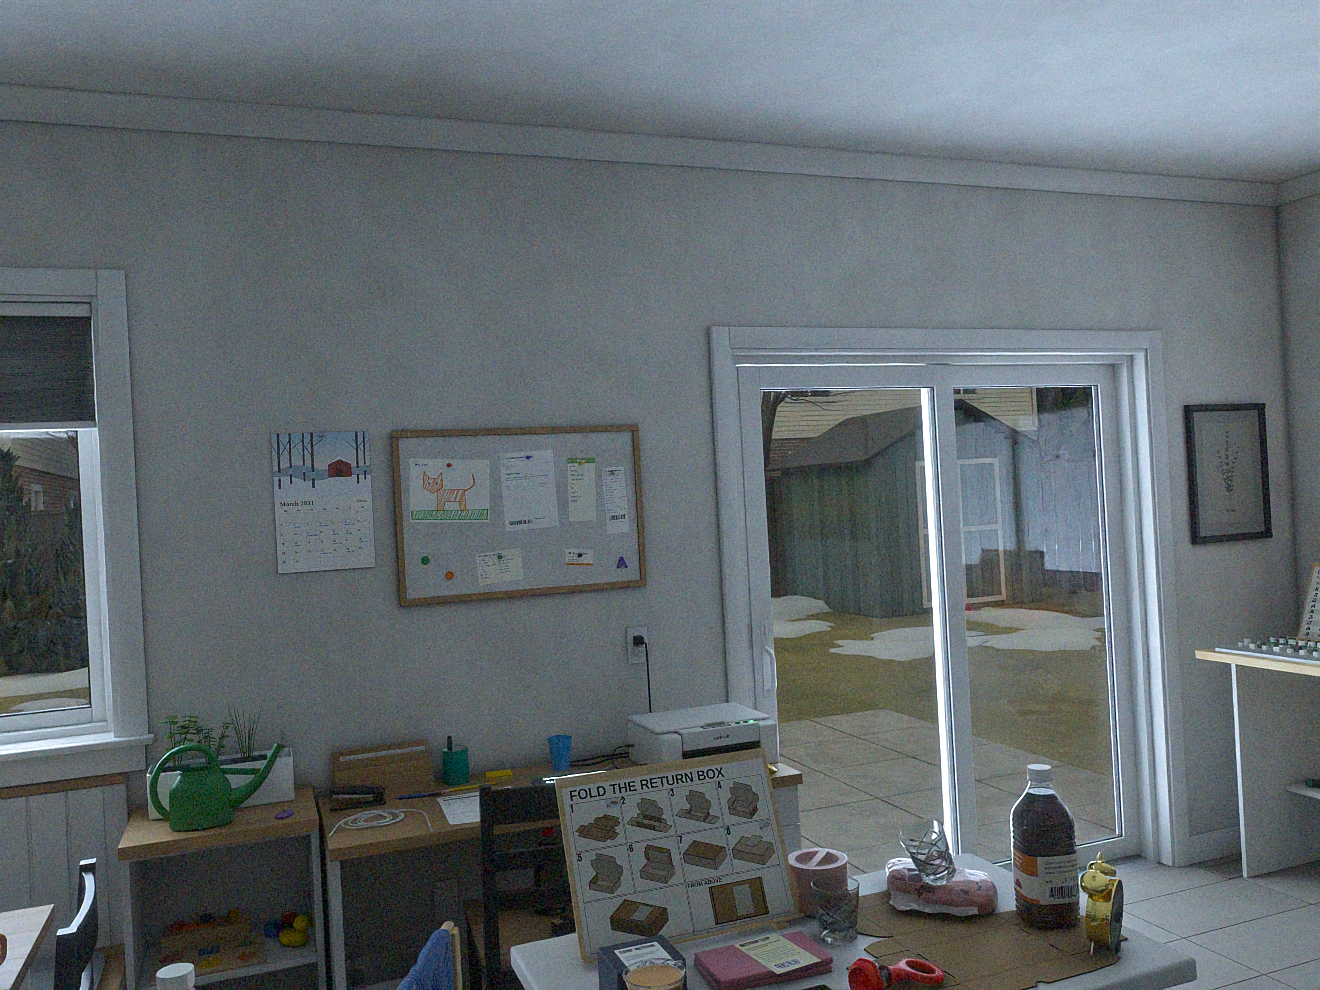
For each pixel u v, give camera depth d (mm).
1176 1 2648
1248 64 3088
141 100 2889
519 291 3308
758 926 2031
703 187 3542
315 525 3072
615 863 1974
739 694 3530
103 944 2832
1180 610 4251
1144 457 4236
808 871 2053
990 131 3559
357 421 3124
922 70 3003
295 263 3072
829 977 1803
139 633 2889
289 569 3042
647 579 3439
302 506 3060
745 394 3666
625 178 3443
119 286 2891
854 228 3748
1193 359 4307
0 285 2793
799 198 3672
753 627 3657
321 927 2743
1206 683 4292
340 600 3095
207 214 2990
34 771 2795
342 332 3114
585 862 1958
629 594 3415
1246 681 4077
